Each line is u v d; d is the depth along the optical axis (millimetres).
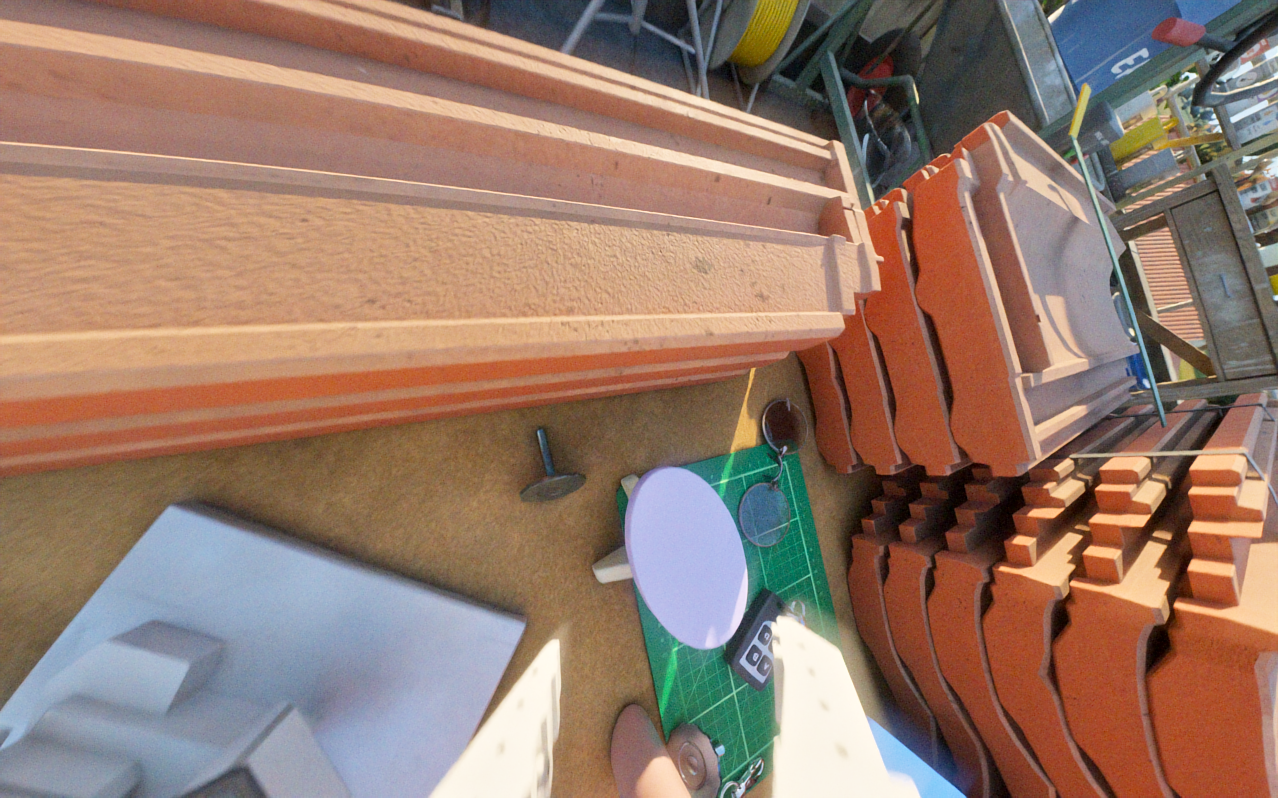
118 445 88
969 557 195
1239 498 136
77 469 112
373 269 74
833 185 187
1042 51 1053
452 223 82
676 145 145
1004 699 179
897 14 1229
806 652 76
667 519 146
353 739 125
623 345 94
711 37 995
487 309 85
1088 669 147
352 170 89
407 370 75
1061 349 219
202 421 79
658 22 1122
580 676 174
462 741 140
